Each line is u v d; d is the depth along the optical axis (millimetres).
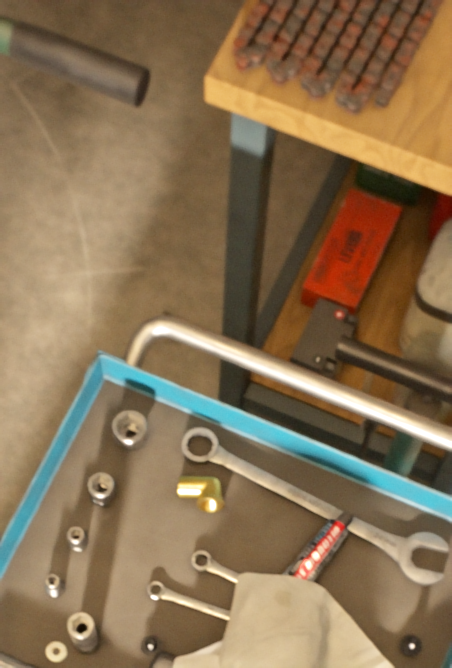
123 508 1119
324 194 1945
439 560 1105
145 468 1130
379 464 2011
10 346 2072
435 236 1880
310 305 1877
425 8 1157
